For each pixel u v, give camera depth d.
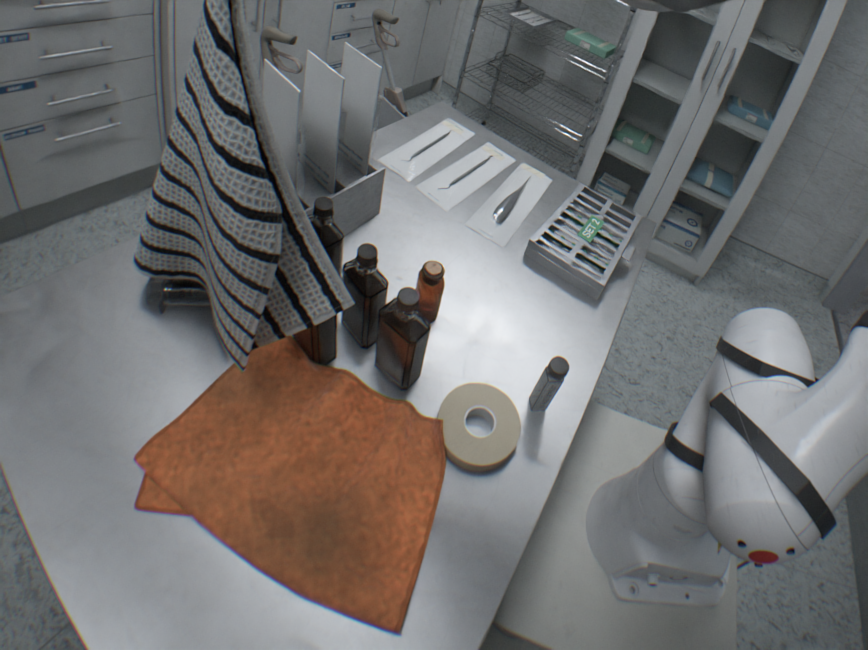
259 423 0.253
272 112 0.398
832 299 1.893
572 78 2.387
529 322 0.498
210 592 0.131
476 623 0.181
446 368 0.395
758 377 0.308
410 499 0.253
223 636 0.114
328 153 0.458
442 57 2.610
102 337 0.232
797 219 2.034
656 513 0.313
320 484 0.233
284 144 0.397
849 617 0.579
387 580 0.186
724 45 1.664
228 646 0.110
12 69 0.609
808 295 1.982
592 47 1.990
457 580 0.206
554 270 0.597
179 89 1.063
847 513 0.873
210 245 0.257
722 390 0.319
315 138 0.464
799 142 1.992
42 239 0.728
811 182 1.989
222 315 0.266
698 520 0.287
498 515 0.266
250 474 0.211
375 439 0.288
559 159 2.483
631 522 0.334
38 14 0.650
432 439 0.309
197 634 0.107
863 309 1.927
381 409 0.320
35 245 0.701
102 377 0.206
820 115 1.940
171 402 0.226
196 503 0.170
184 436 0.208
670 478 0.317
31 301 0.210
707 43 1.692
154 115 1.048
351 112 0.515
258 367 0.297
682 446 0.335
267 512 0.190
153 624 0.099
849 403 0.236
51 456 0.138
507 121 2.576
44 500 0.114
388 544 0.211
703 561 0.310
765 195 2.084
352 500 0.229
